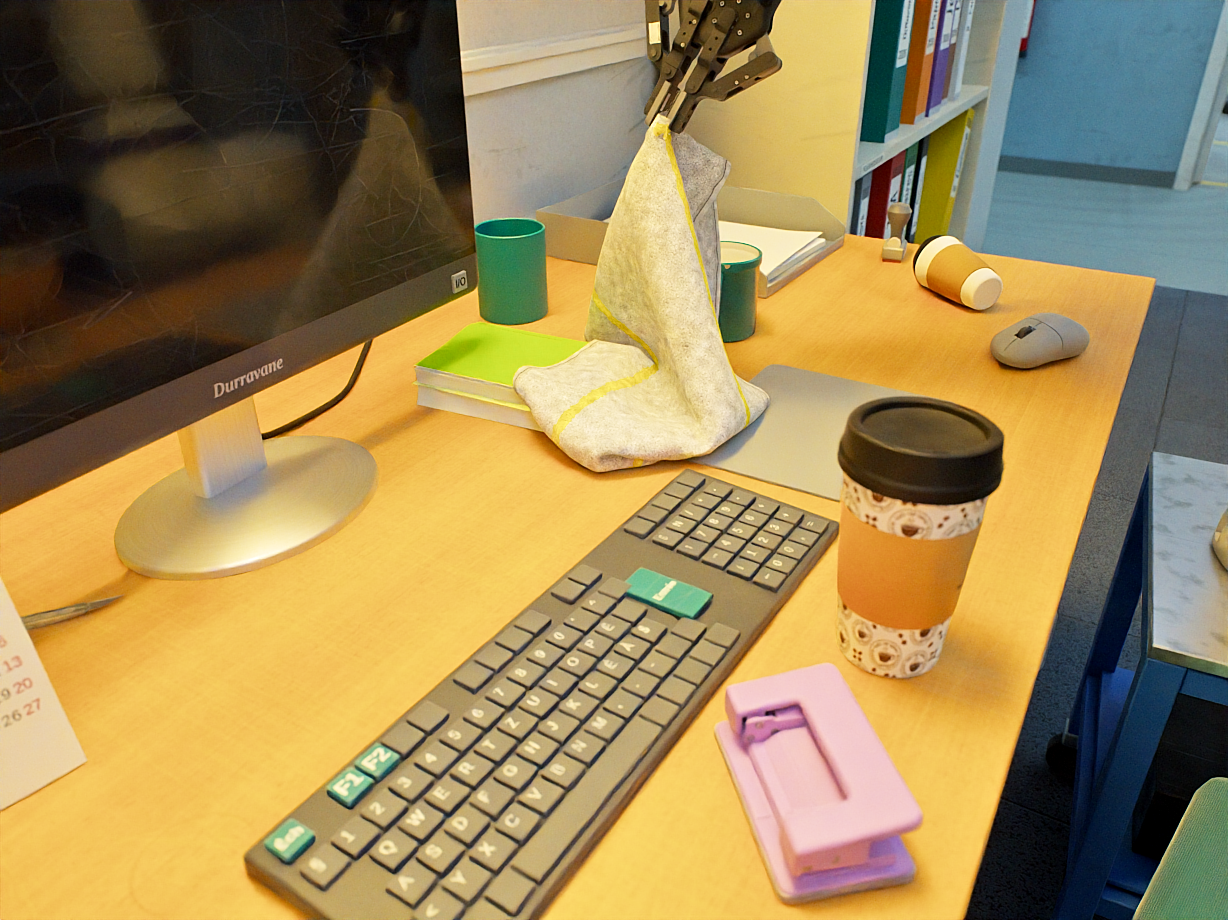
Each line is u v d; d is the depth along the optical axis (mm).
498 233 1091
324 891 429
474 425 856
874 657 561
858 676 567
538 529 708
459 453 811
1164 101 4430
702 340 784
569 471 783
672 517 694
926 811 481
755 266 988
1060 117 4676
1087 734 1236
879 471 497
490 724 513
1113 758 946
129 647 596
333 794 470
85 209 545
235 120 615
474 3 1156
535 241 1036
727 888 443
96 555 684
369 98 708
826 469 776
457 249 838
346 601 635
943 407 542
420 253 798
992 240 3850
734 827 473
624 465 777
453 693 536
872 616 546
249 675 573
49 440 561
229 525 692
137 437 611
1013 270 1221
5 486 545
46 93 511
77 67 522
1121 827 978
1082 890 1036
